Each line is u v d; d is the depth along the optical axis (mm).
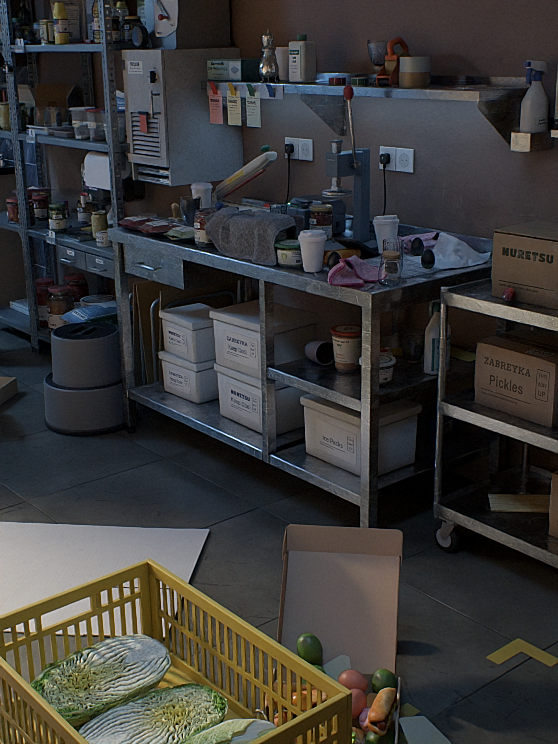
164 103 4152
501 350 3042
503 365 3047
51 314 5315
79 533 3445
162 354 4163
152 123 4260
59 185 5828
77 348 4241
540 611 2943
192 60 4189
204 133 4310
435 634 2840
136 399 4218
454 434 3718
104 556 3289
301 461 3506
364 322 3044
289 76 3830
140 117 4287
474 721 2478
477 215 3530
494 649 2766
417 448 3598
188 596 1983
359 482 3333
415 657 2737
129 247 4035
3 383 4861
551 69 3180
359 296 3019
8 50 4971
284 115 4199
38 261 6221
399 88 3351
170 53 4116
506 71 3311
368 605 2619
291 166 4233
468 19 3384
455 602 2998
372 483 3195
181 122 4224
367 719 2401
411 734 2340
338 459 3439
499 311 2875
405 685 2620
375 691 2489
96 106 5332
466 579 3123
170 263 3830
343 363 3385
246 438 3716
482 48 3365
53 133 4951
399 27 3622
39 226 5316
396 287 3045
